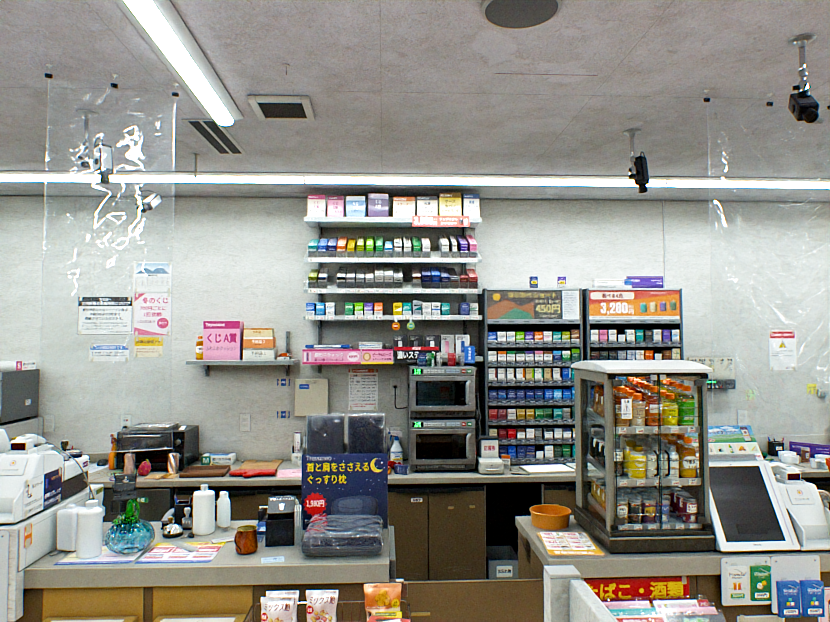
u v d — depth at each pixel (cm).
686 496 251.8
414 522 391.0
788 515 251.2
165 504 383.9
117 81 253.0
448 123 303.9
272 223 456.0
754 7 197.7
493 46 224.3
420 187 430.5
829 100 274.6
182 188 430.8
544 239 464.9
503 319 430.4
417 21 206.5
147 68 241.1
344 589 234.9
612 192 446.2
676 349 435.4
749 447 268.2
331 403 451.9
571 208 466.9
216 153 349.3
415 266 449.6
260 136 322.2
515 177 399.7
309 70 243.7
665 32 214.0
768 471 260.0
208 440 446.6
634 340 434.3
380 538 241.9
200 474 390.6
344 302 455.8
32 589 229.7
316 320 454.2
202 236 453.2
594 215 467.5
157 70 242.9
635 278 453.0
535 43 222.0
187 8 197.7
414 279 426.7
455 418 411.9
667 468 248.4
